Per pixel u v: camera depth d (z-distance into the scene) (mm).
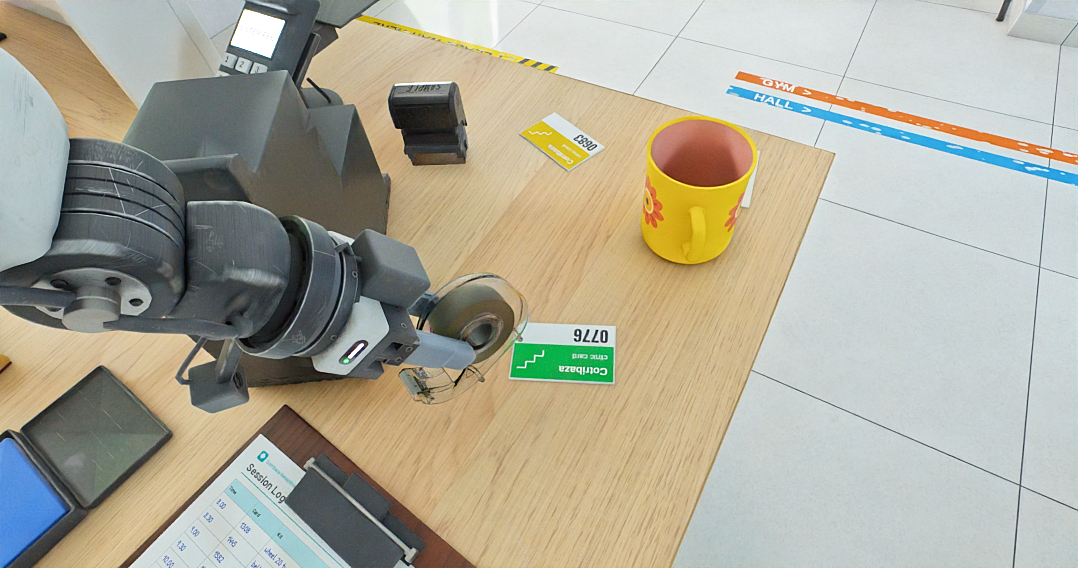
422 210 557
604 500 381
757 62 1890
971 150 1573
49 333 499
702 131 467
